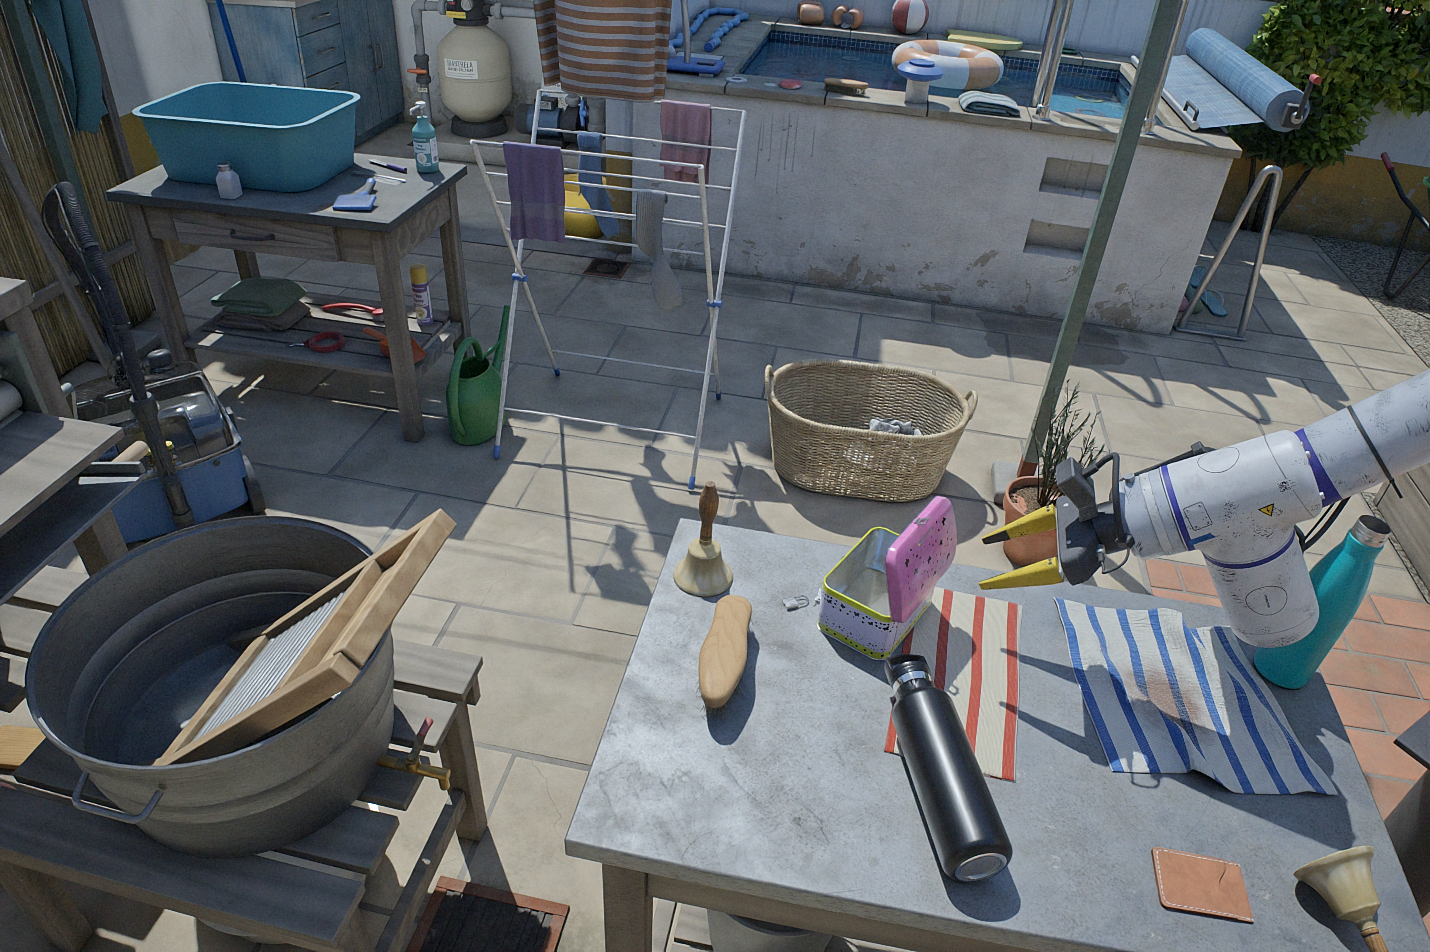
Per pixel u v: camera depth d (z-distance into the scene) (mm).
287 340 2901
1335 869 880
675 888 1024
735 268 4062
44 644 1226
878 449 2646
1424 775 1384
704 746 1041
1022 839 964
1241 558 981
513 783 1925
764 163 3768
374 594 1124
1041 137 3499
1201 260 4586
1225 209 5071
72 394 1417
